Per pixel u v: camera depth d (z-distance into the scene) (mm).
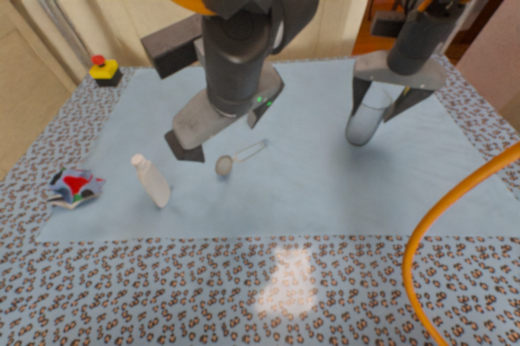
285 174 541
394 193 495
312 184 520
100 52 1074
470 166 523
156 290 414
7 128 863
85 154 617
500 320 366
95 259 454
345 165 545
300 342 358
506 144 553
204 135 234
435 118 613
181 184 539
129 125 673
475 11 2126
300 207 489
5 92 863
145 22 877
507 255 417
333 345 354
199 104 229
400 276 404
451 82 695
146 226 485
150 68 850
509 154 132
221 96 199
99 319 395
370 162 546
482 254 419
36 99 963
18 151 894
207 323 380
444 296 385
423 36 302
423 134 585
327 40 911
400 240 439
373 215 469
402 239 440
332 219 469
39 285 434
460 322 365
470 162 529
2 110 851
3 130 852
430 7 289
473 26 1769
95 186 535
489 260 413
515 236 434
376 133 598
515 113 1325
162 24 879
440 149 555
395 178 516
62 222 504
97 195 533
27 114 928
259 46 158
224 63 157
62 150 630
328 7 826
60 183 516
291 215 479
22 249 476
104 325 390
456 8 283
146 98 745
